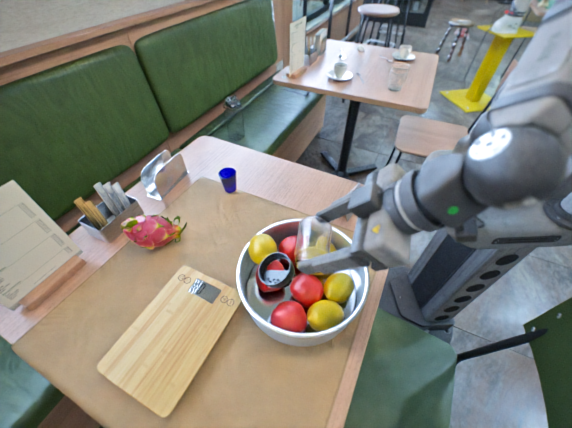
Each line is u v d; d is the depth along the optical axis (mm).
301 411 414
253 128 1517
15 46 794
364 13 2219
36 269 521
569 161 543
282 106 1695
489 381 1090
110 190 616
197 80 1396
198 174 795
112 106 1047
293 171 807
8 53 761
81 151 988
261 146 1400
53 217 966
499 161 213
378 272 578
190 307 502
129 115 1117
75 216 1099
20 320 506
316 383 439
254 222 670
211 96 1516
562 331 499
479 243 570
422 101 1120
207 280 539
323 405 419
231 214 688
